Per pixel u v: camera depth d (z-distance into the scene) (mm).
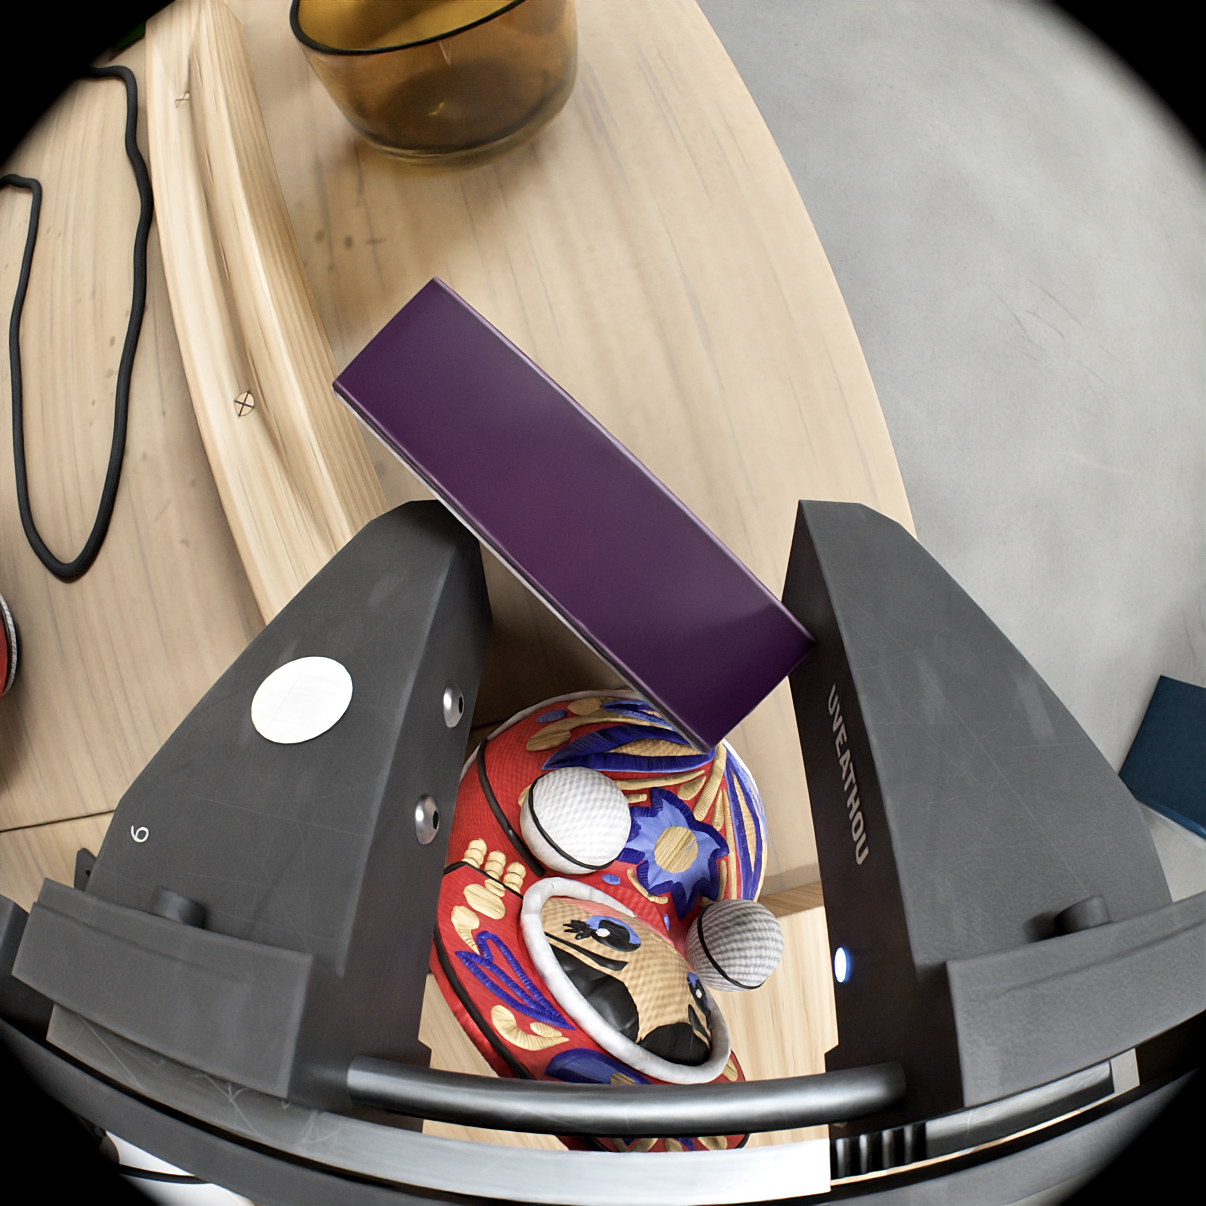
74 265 198
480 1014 74
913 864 55
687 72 191
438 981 80
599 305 201
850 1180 217
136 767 218
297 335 173
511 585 209
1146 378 1054
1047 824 57
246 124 170
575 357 203
